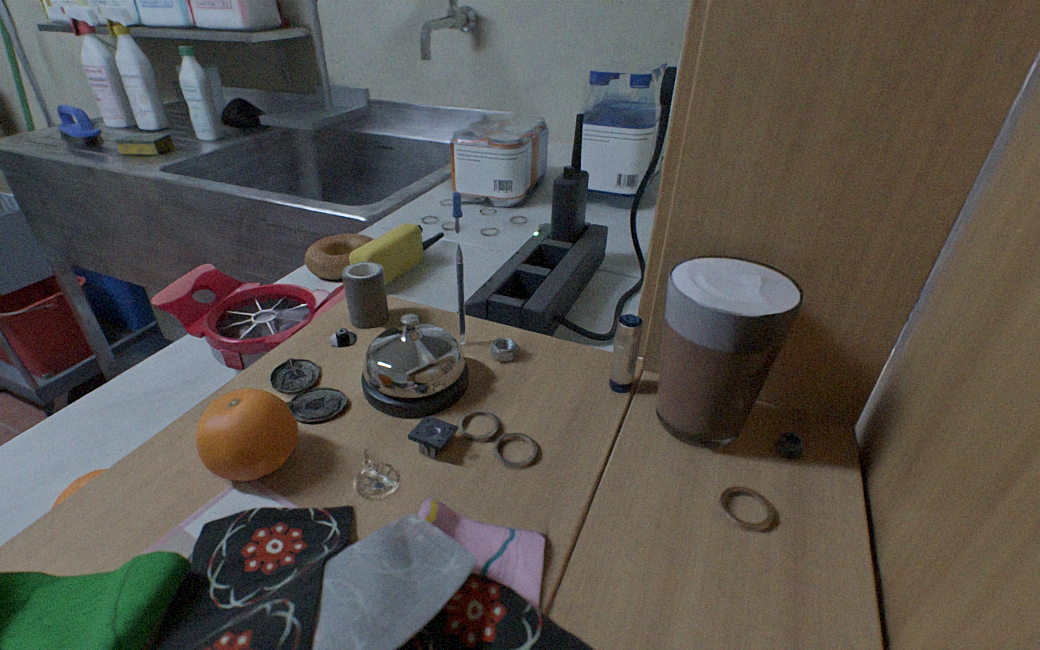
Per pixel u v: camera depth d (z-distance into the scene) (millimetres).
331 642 222
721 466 358
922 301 340
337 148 1488
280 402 351
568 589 287
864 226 325
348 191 1541
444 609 266
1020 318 228
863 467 370
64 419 502
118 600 263
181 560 280
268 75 1592
